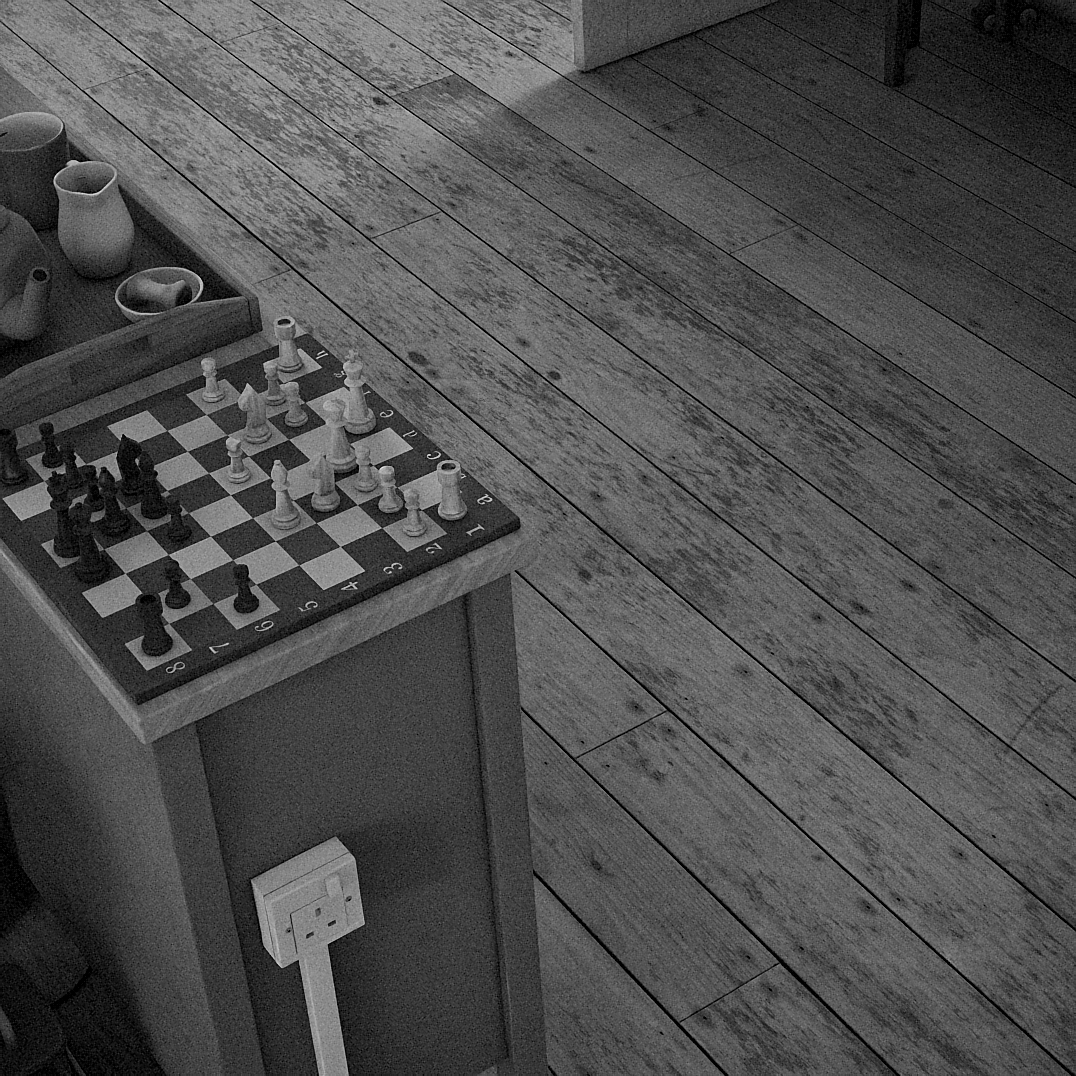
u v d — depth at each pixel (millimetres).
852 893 2564
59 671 1978
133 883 2066
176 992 2095
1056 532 3054
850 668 2861
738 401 3330
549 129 4010
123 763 1910
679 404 3332
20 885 2637
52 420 2052
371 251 3714
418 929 2102
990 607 2940
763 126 3981
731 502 3141
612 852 2632
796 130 3964
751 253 3651
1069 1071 2359
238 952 1952
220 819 1873
